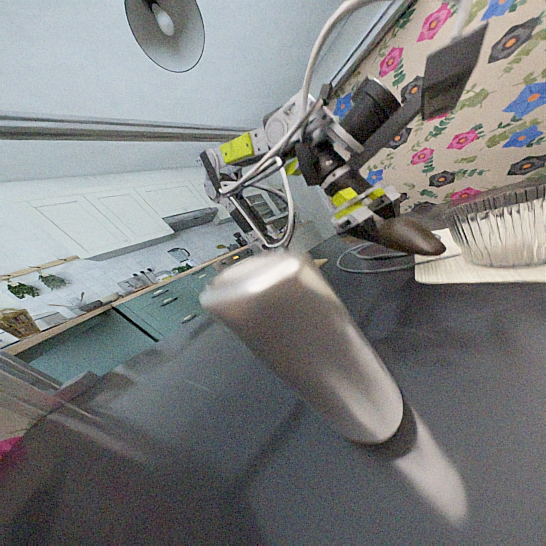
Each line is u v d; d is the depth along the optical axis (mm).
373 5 1126
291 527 79
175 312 1441
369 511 75
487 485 69
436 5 365
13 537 124
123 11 783
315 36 1251
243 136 259
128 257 1727
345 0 1108
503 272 171
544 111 365
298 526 78
